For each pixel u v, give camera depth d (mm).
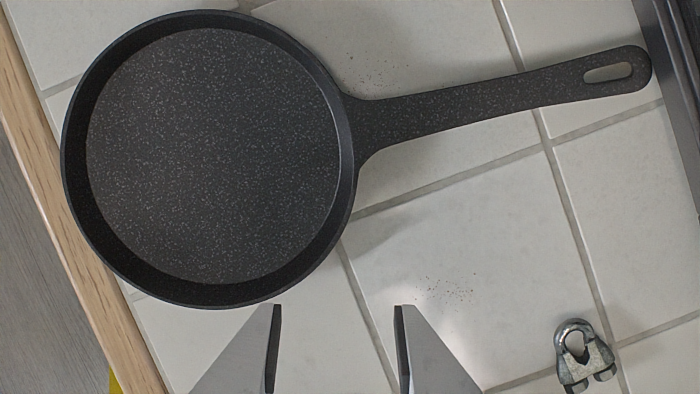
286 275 371
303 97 362
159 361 394
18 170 1304
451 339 385
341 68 362
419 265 378
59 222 380
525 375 387
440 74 361
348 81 363
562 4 353
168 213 375
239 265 379
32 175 376
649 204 368
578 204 370
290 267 374
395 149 368
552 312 380
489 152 367
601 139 363
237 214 374
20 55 367
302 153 367
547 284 378
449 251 376
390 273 379
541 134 365
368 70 362
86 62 365
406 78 362
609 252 374
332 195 370
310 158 368
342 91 364
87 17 361
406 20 357
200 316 387
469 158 368
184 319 388
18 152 374
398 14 356
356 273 380
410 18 356
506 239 374
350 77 363
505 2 353
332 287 382
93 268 384
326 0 356
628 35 354
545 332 382
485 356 386
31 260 1334
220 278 380
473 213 373
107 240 373
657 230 371
